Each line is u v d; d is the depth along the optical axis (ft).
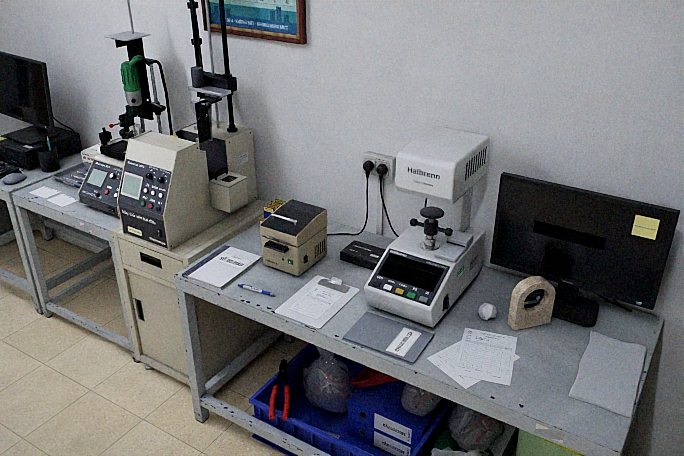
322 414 8.034
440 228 6.301
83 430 7.868
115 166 8.339
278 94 7.891
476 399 5.382
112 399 8.338
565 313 6.298
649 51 5.516
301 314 6.346
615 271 5.974
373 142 7.420
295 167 8.218
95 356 9.094
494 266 7.211
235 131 8.008
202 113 7.527
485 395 5.354
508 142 6.534
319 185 8.122
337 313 6.375
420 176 5.895
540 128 6.298
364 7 6.797
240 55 7.968
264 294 6.672
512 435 7.194
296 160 8.162
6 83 9.707
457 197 5.922
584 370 5.593
